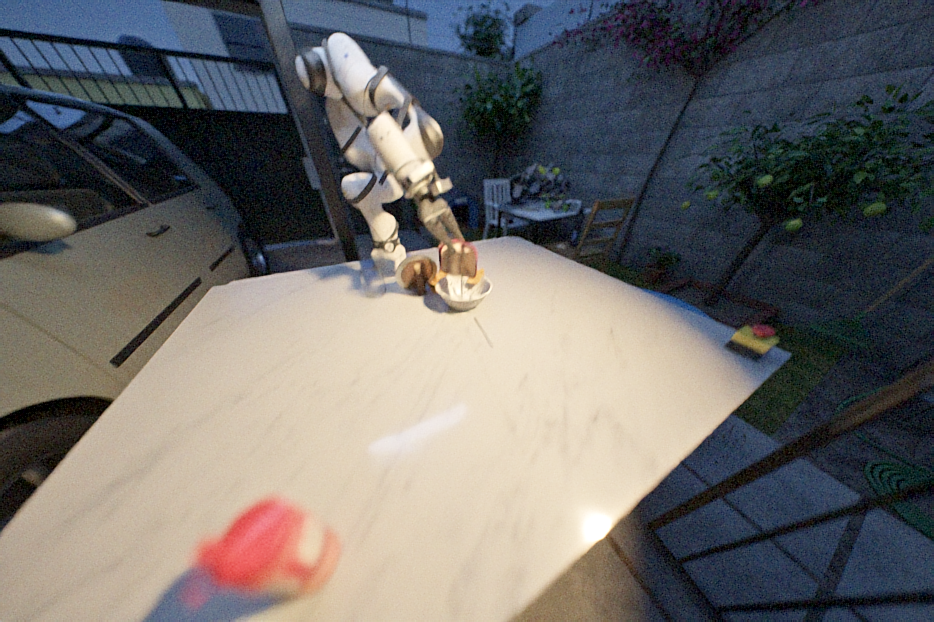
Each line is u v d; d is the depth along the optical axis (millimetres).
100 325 888
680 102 2134
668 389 537
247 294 902
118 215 1124
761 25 1607
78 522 343
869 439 1161
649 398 517
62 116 1626
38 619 271
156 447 430
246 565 201
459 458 415
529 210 2336
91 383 813
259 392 530
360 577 298
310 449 427
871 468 1045
